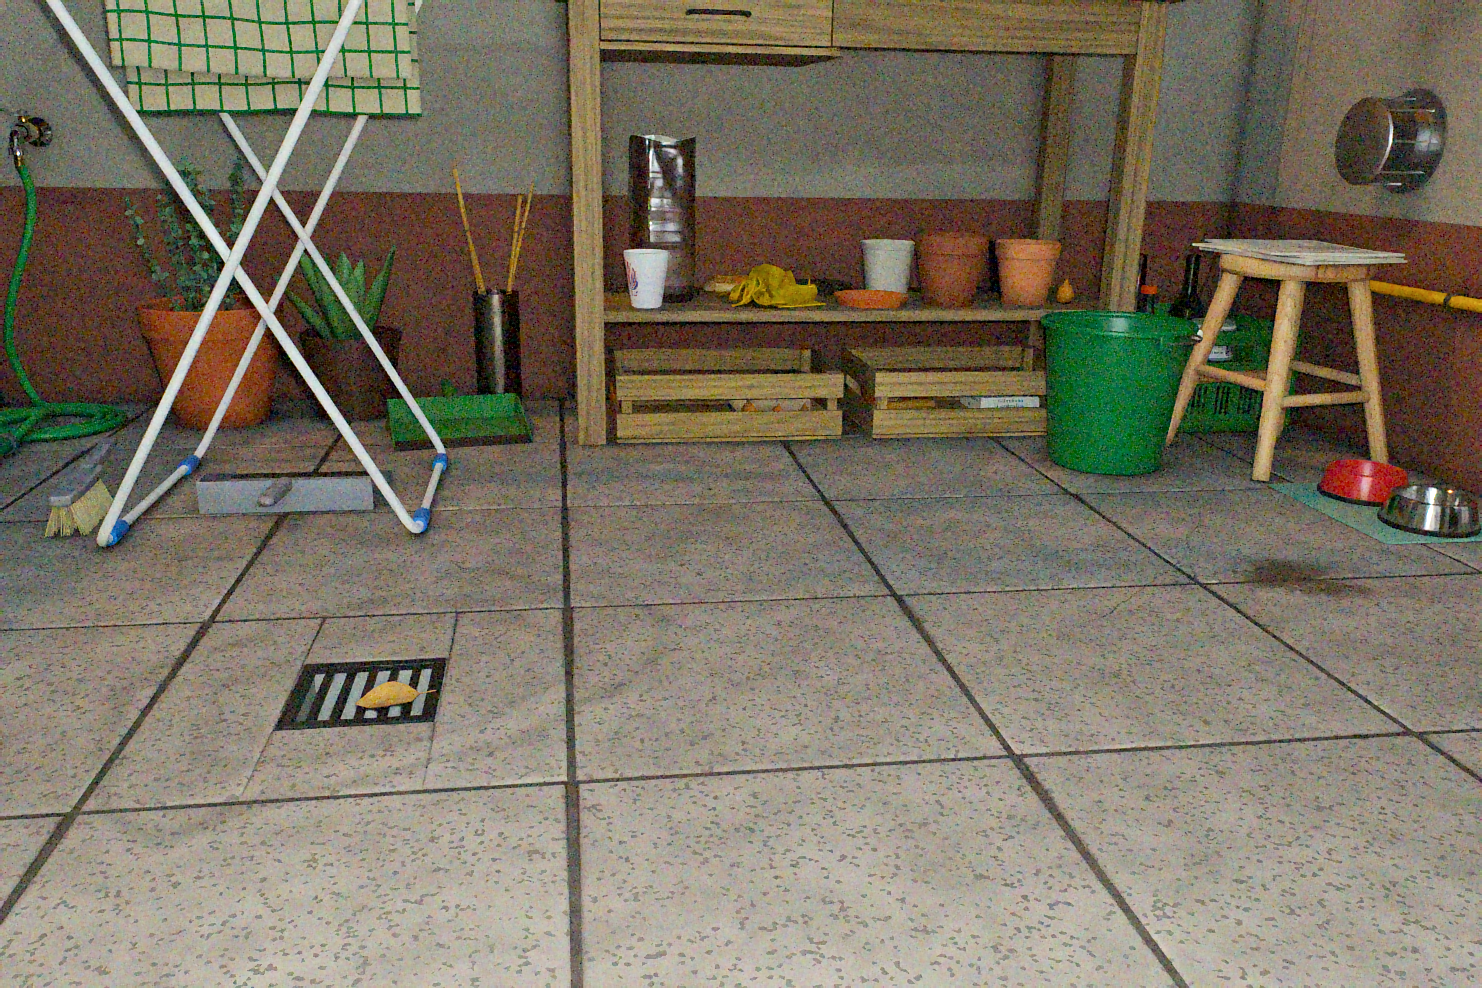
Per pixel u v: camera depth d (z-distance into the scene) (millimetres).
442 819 985
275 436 2192
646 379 2161
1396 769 1096
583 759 1085
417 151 2382
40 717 1144
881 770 1074
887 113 2496
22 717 1143
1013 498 1899
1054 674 1276
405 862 927
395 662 1275
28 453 2046
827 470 2040
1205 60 2563
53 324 2374
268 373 2267
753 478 1981
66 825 974
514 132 2398
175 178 1465
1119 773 1079
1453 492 1811
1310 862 951
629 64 2394
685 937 846
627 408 2179
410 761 1074
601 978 804
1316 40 2353
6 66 2236
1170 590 1521
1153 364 1963
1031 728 1158
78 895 882
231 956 820
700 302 2258
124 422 2252
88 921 853
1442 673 1298
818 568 1575
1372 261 1964
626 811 1002
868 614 1425
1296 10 2414
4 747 1088
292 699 1189
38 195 2304
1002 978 812
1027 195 2589
